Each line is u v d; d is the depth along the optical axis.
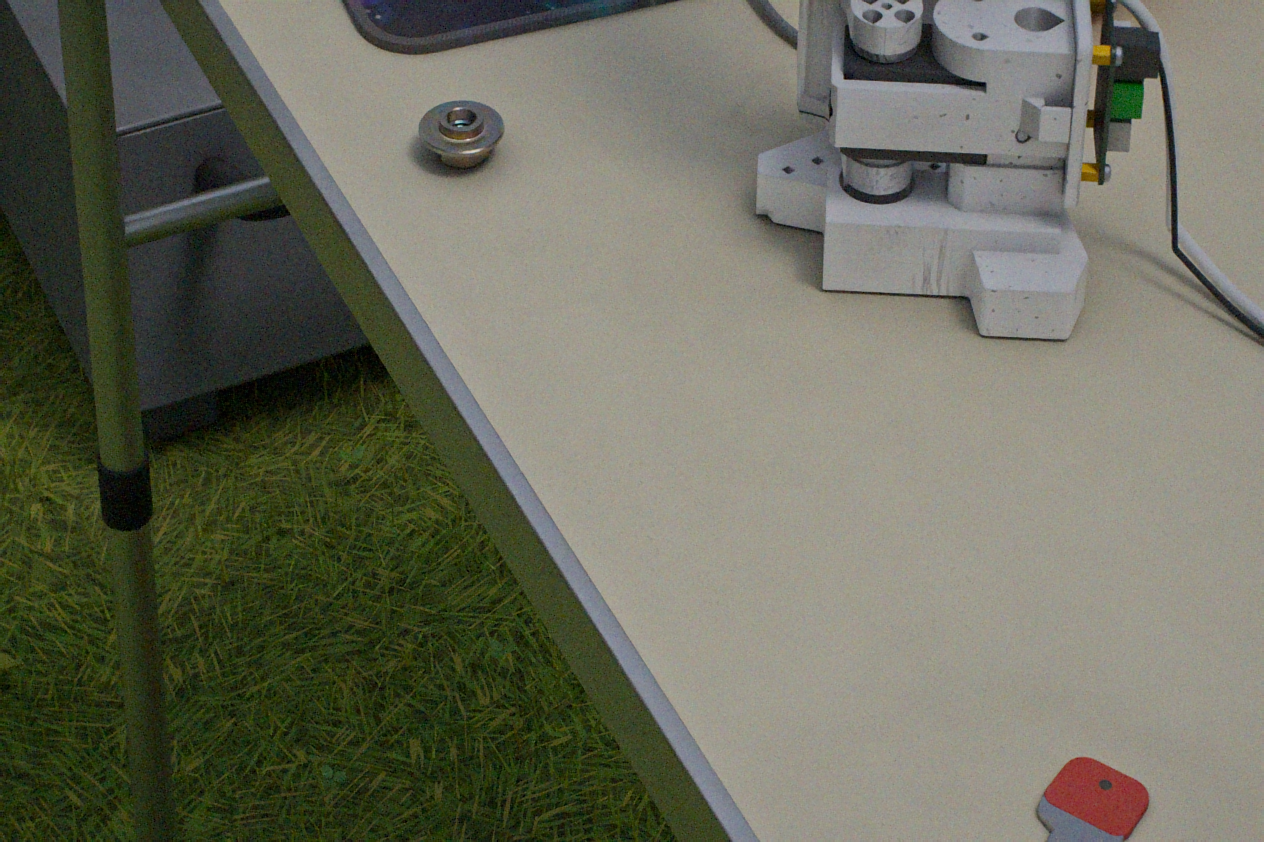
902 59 0.989
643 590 0.915
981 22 0.987
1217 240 1.042
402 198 1.054
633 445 0.962
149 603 1.622
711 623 0.906
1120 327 1.008
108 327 1.531
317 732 1.962
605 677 0.905
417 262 1.028
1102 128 0.992
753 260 1.031
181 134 2.014
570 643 0.950
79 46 1.452
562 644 0.957
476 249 1.034
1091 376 0.989
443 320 1.006
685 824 0.895
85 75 1.460
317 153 1.072
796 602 0.912
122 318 1.532
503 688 1.992
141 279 2.052
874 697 0.884
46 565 2.070
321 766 1.941
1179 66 1.117
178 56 2.051
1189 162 1.074
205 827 1.902
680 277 1.024
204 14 1.135
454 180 1.061
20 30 2.082
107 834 1.881
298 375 2.217
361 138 1.079
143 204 2.026
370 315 1.061
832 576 0.921
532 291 1.018
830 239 1.008
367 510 2.114
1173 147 1.004
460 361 0.991
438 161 1.069
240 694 1.985
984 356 0.996
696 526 0.936
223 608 2.042
